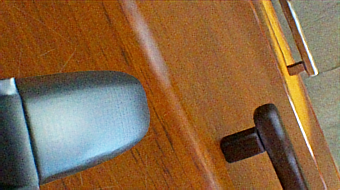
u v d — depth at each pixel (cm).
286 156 29.0
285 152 28.9
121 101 14.0
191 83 28.8
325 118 107.5
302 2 100.7
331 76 104.5
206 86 31.4
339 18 100.7
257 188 34.4
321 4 100.3
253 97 43.4
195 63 30.8
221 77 35.6
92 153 13.6
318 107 106.9
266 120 28.5
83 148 13.4
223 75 36.3
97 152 13.7
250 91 43.1
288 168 29.2
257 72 49.2
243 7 54.6
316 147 72.2
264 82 50.9
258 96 45.6
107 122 13.7
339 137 108.4
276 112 28.7
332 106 106.5
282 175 29.4
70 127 13.2
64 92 13.3
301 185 29.5
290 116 59.3
